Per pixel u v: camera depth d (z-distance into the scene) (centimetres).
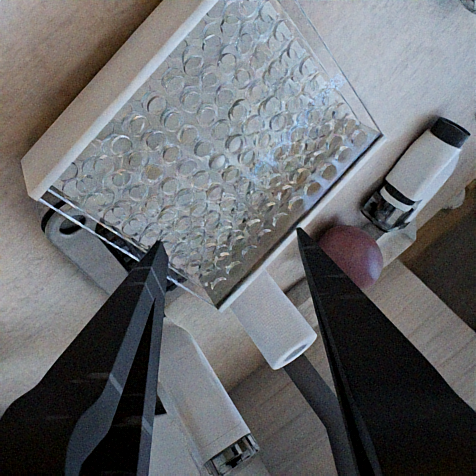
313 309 57.3
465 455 6.5
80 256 20.7
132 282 13.3
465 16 29.4
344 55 25.0
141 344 13.2
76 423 9.0
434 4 26.4
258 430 64.5
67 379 10.8
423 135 38.1
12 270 22.3
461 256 75.4
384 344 9.2
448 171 38.3
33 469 8.7
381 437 7.2
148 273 13.5
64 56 16.1
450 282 74.8
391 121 33.9
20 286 23.4
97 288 27.5
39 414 9.4
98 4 15.4
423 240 79.8
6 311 24.3
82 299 27.5
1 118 16.4
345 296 10.6
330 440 51.8
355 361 9.1
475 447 6.6
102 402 10.1
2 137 16.9
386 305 62.5
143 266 13.8
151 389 12.8
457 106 39.3
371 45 25.7
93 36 16.1
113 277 23.5
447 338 56.9
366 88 28.6
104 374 10.6
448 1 27.0
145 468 11.9
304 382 56.0
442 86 34.7
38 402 9.9
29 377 30.7
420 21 26.8
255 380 67.8
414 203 39.9
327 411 53.2
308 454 59.8
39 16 14.6
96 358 11.1
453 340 56.4
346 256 37.4
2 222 19.8
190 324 39.7
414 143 38.5
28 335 27.0
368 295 64.3
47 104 17.0
